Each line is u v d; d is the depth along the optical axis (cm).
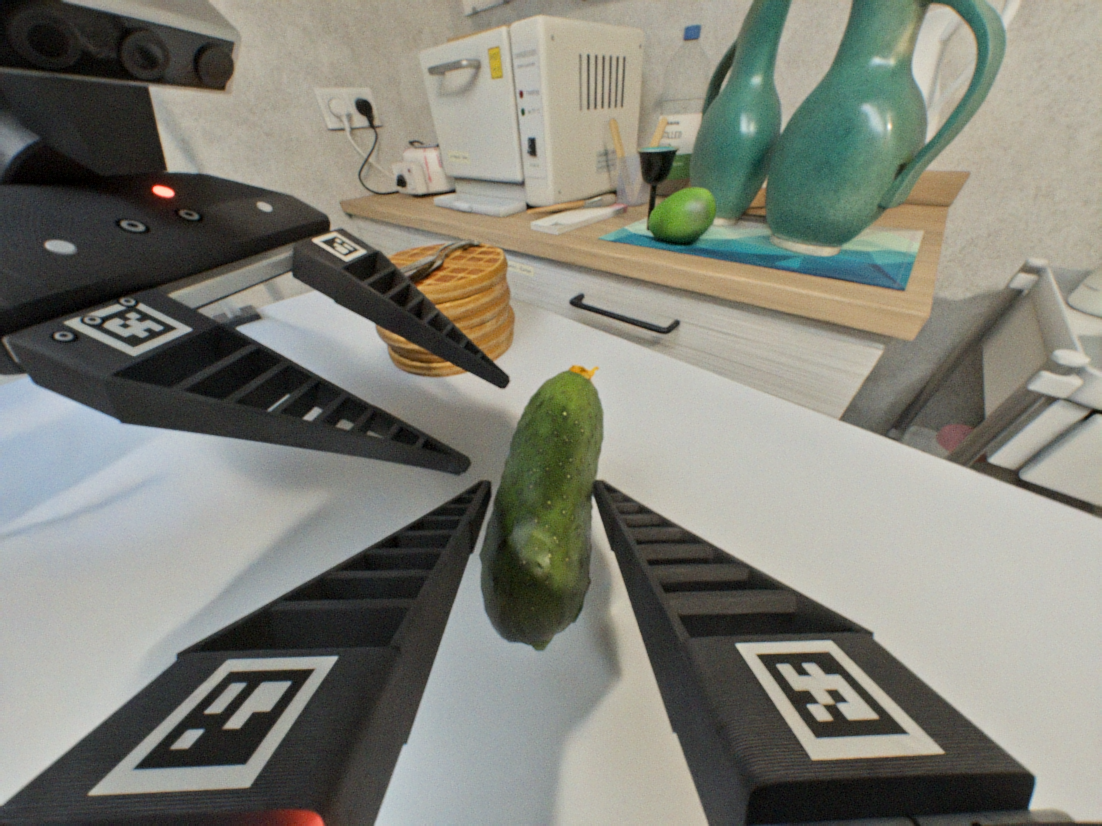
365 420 13.3
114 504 31.0
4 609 24.4
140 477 33.3
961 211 60.0
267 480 32.1
